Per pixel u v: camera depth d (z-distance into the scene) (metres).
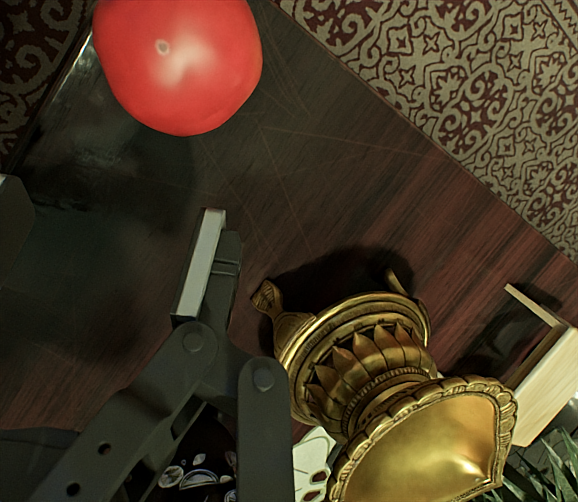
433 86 1.001
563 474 0.433
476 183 0.342
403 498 0.272
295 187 0.291
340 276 0.337
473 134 1.096
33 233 0.249
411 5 0.904
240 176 0.275
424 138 0.308
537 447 0.568
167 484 0.285
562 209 1.326
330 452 0.427
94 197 0.251
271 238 0.302
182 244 0.282
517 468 0.575
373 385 0.263
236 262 0.147
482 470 0.282
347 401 0.266
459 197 0.342
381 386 0.262
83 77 0.224
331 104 0.275
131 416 0.111
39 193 0.241
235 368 0.130
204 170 0.266
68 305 0.274
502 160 1.164
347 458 0.220
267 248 0.304
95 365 0.299
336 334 0.278
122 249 0.270
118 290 0.281
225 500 0.274
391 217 0.329
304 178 0.291
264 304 0.307
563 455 0.604
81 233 0.258
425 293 0.376
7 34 0.706
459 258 0.371
